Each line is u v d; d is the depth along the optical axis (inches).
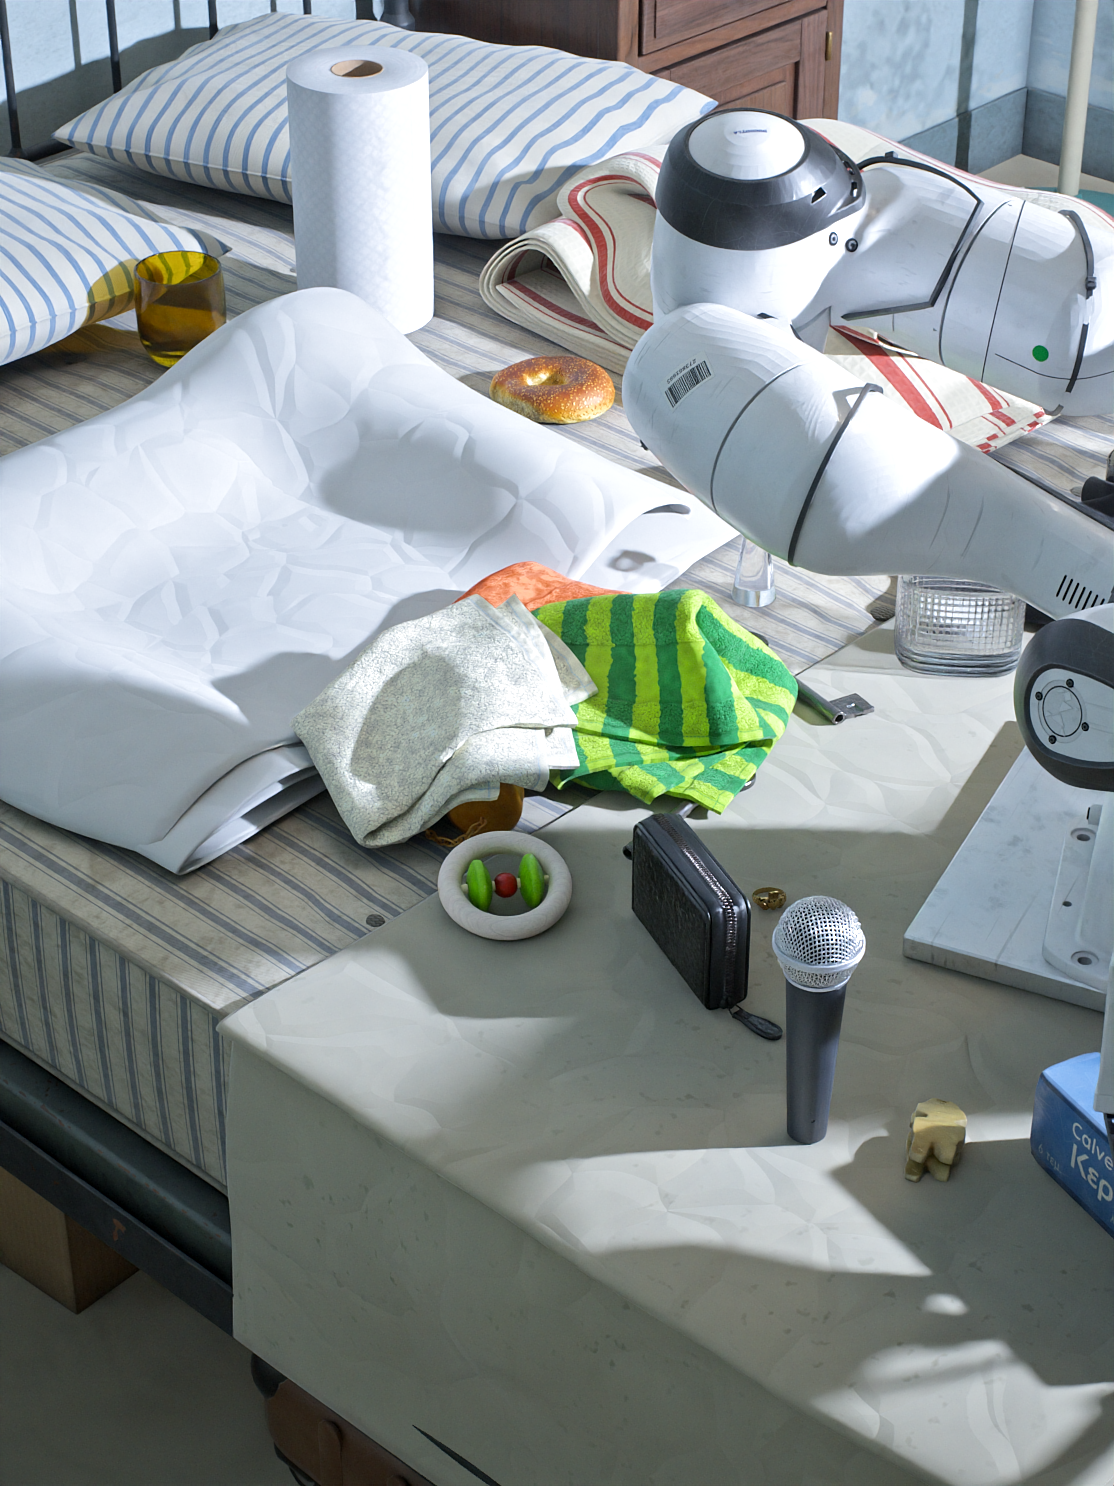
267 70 111.48
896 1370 58.01
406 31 116.36
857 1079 66.08
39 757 75.44
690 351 63.38
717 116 65.66
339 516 88.54
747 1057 66.77
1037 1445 56.30
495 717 73.80
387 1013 68.08
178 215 109.85
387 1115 64.92
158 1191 73.65
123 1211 74.13
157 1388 88.74
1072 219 66.39
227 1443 86.81
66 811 74.28
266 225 109.02
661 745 76.21
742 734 75.59
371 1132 65.48
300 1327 69.76
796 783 76.47
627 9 122.47
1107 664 56.21
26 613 80.88
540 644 76.77
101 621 82.96
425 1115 64.88
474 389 97.07
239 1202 70.29
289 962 70.02
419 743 74.36
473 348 99.71
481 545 85.73
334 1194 66.87
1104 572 61.75
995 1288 60.15
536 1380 63.63
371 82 96.18
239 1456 86.37
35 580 83.41
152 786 74.01
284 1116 67.66
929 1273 60.46
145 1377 89.13
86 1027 74.00
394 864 73.66
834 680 80.93
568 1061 66.56
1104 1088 57.98
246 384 90.45
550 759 75.13
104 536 85.58
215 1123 71.40
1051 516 62.34
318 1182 67.24
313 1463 81.75
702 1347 60.13
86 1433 87.16
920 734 78.50
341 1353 68.90
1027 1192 62.82
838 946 60.65
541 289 101.67
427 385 90.93
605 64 113.77
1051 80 172.67
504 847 72.08
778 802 75.70
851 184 65.93
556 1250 61.52
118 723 75.65
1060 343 64.95
